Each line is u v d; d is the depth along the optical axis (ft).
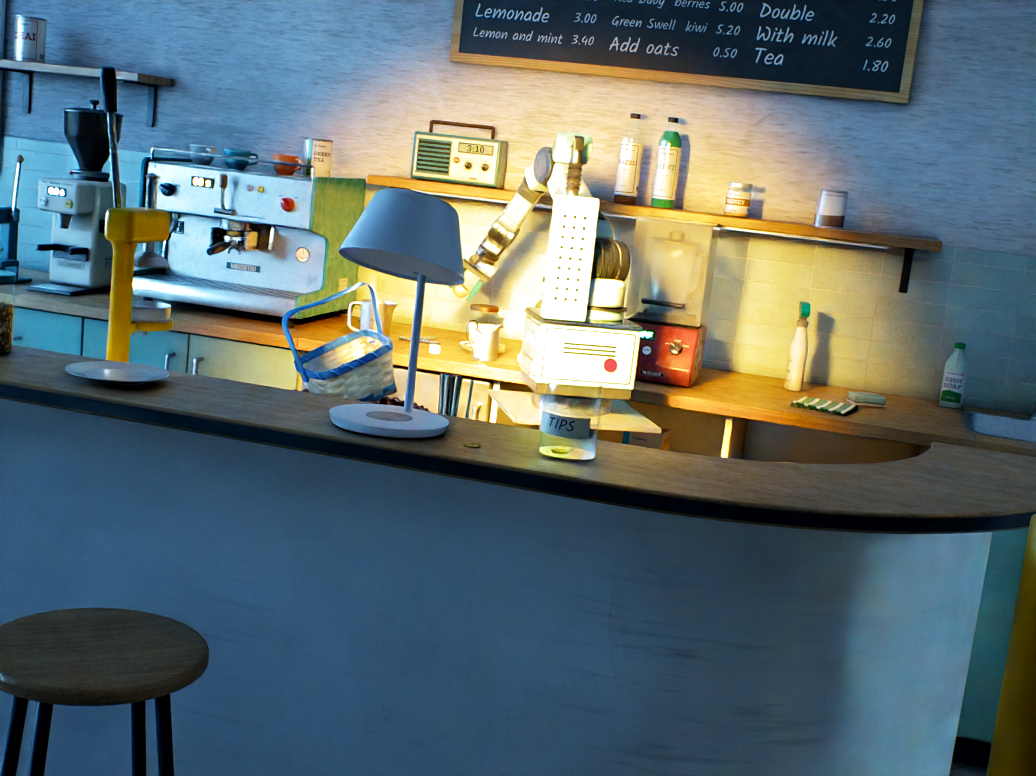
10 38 15.401
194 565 7.448
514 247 14.115
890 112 12.949
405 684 7.201
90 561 7.626
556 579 6.887
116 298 8.420
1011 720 6.208
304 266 13.788
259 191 13.254
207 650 6.363
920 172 12.952
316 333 13.170
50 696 5.750
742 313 13.572
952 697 7.703
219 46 14.723
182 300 13.465
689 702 6.846
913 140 12.929
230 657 7.468
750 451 13.693
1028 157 12.675
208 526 7.390
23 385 6.974
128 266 8.405
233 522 7.345
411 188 13.556
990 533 7.778
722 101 13.360
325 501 7.177
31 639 6.260
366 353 9.053
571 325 10.695
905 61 12.769
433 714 7.181
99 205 14.068
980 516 6.424
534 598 6.934
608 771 6.960
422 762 7.239
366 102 14.358
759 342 13.567
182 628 6.583
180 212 13.544
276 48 14.548
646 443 12.512
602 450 6.892
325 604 7.263
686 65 13.320
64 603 7.713
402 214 6.501
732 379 13.118
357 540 7.159
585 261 10.625
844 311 13.300
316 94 14.498
